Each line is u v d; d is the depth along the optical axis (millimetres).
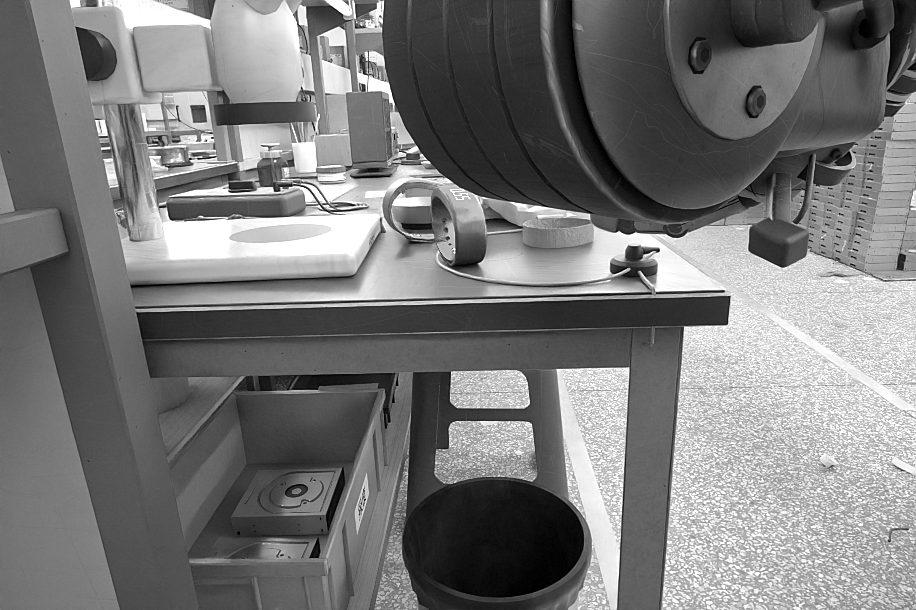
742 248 3786
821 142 179
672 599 1110
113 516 429
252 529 1042
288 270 498
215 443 1126
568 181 131
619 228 448
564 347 464
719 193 137
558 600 757
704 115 120
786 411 1768
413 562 806
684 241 4050
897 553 1199
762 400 1839
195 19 1233
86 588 466
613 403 1859
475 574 1011
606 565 1198
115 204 1151
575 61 113
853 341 2259
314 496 1081
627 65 110
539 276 484
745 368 2067
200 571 753
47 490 440
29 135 349
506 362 469
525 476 1504
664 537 514
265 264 496
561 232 578
